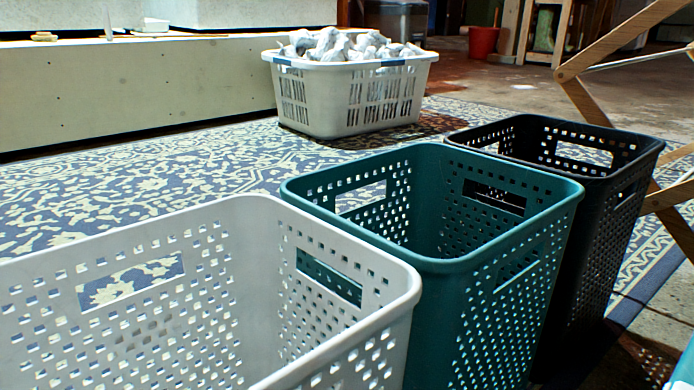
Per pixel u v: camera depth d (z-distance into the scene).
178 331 0.457
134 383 0.438
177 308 0.449
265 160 1.547
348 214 0.584
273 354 0.526
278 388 0.245
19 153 1.572
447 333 0.392
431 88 2.863
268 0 2.046
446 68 3.681
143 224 0.404
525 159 0.850
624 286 0.911
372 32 2.027
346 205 1.231
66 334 0.383
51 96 1.511
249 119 2.063
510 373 0.544
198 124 1.966
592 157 1.657
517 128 0.824
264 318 0.516
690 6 6.373
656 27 6.920
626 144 0.731
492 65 3.909
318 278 0.480
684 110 2.445
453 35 6.764
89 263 0.381
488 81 3.153
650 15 0.736
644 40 5.068
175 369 0.466
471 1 7.303
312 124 1.754
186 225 0.432
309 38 1.785
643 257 1.017
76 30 1.969
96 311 0.395
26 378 0.370
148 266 0.938
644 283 0.923
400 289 0.358
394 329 0.319
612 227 0.630
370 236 0.394
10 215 1.133
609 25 4.839
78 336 0.390
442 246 0.680
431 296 0.373
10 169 1.417
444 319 0.384
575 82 0.851
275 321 0.507
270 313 0.510
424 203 0.677
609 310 0.839
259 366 0.540
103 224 1.100
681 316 0.838
